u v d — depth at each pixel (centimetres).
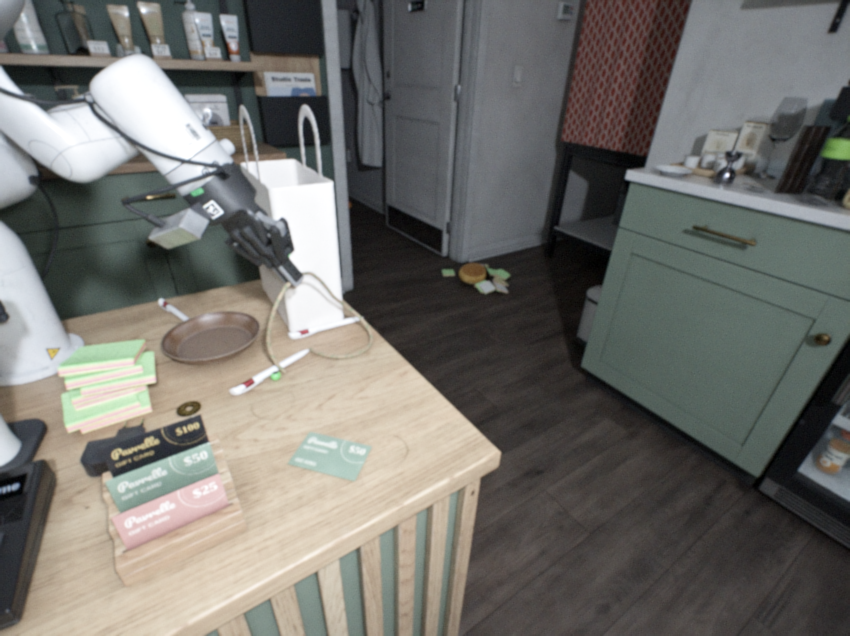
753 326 123.5
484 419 164.7
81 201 142.9
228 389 60.9
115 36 153.8
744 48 147.3
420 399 60.3
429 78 267.5
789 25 136.4
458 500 57.4
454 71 246.9
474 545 120.8
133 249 158.1
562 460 148.4
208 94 176.5
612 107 240.9
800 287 111.4
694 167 139.2
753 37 144.6
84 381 50.6
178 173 47.6
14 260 56.6
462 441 53.7
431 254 310.9
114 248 154.6
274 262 57.4
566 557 118.6
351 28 359.9
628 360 161.5
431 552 57.3
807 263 108.9
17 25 126.7
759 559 119.7
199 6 162.9
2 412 55.7
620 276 154.3
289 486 47.2
